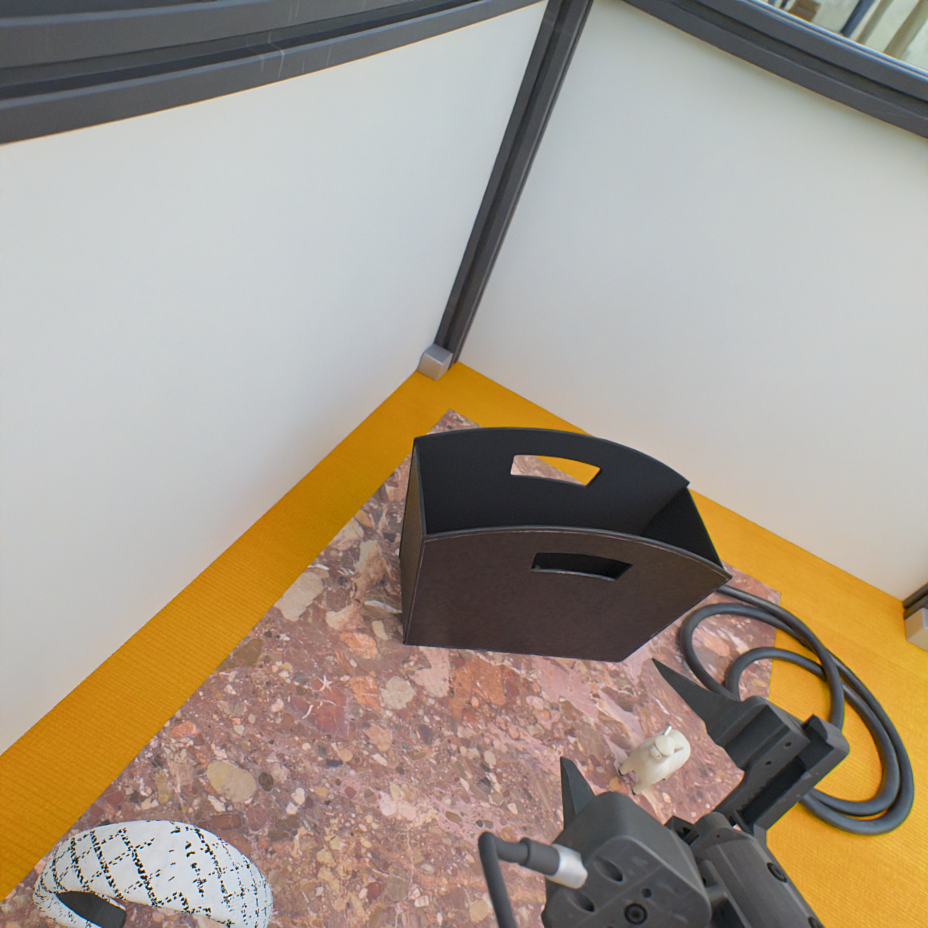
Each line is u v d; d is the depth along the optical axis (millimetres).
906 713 998
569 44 895
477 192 996
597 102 950
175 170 448
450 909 664
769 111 887
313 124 554
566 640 848
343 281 741
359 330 853
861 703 964
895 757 922
